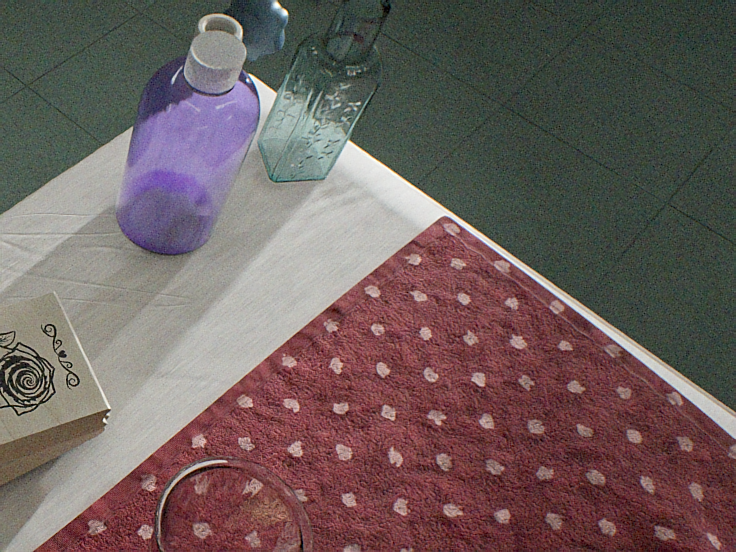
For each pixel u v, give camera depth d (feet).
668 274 3.921
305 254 1.560
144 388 1.408
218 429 1.358
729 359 3.687
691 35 4.805
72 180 1.652
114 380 1.415
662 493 1.311
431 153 4.292
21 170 4.178
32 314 1.246
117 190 1.629
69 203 1.609
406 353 1.439
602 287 3.875
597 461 1.342
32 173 4.169
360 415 1.376
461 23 4.820
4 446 1.150
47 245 1.558
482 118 4.428
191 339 1.459
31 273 1.525
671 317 3.796
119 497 1.295
